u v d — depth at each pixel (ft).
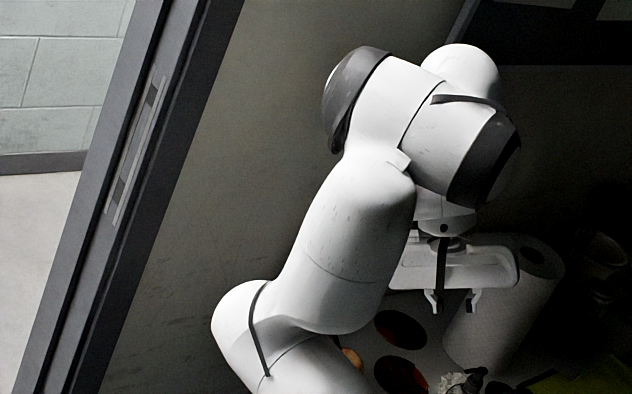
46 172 10.783
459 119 3.818
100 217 5.382
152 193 5.197
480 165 3.782
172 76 4.837
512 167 3.862
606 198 6.994
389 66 3.916
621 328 7.603
